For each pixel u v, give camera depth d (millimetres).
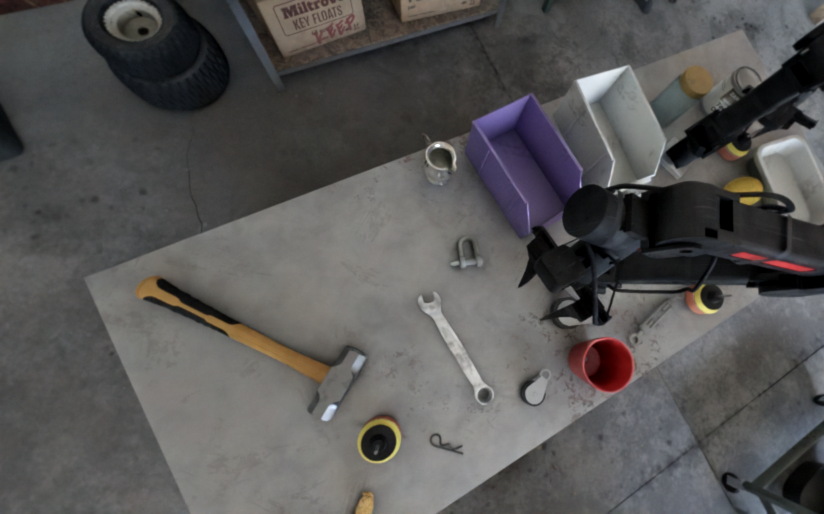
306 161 1507
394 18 1569
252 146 1473
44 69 1364
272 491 581
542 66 1828
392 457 625
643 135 754
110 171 1353
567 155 668
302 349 625
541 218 755
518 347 703
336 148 1542
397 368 651
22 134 1315
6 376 1191
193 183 1405
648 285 785
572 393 710
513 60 1799
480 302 703
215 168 1430
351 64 1620
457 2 1593
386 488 615
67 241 1288
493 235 731
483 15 1690
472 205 733
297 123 1526
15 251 1252
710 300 759
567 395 707
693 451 1646
